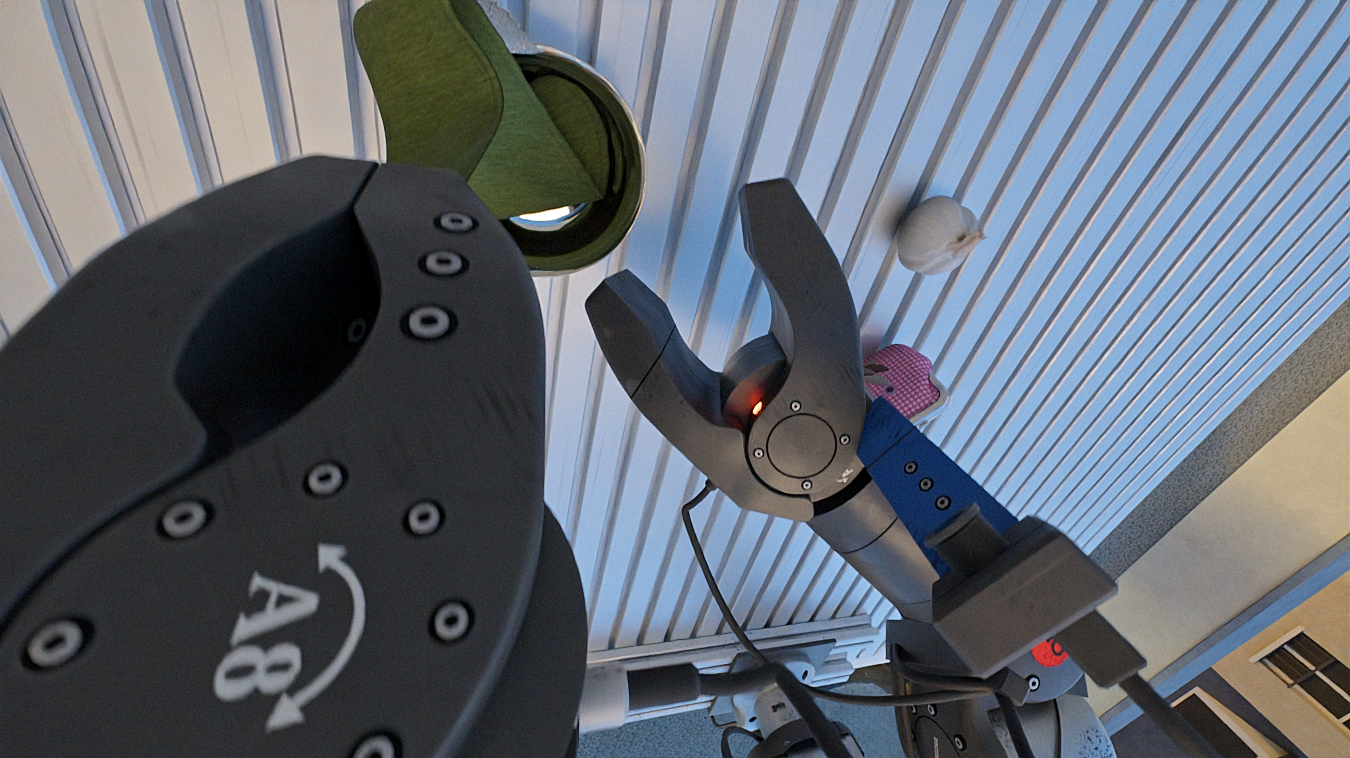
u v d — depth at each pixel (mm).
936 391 366
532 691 66
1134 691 118
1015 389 495
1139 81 348
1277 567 2522
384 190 103
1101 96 341
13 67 206
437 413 71
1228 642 2724
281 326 90
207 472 60
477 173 238
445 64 195
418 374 73
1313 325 568
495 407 73
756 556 542
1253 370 590
